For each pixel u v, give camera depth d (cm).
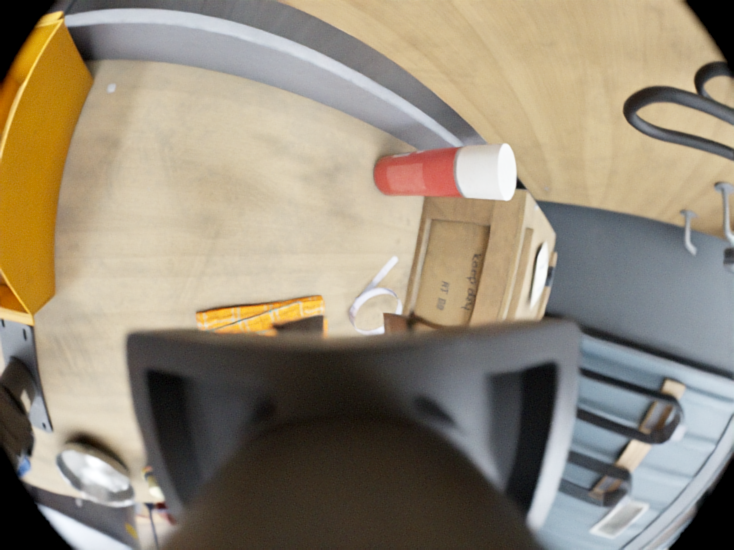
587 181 36.0
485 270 36.2
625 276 52.1
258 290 29.0
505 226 33.8
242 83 21.3
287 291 31.7
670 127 9.3
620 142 18.6
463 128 79.6
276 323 6.1
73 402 11.4
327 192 32.6
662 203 25.3
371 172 36.7
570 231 68.4
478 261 38.8
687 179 13.4
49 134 5.5
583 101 15.9
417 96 64.3
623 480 31.9
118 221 16.3
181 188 20.5
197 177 21.4
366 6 12.5
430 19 13.1
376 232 40.0
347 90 24.5
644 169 20.2
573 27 7.8
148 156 17.0
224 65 17.9
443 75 21.1
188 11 22.6
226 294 26.3
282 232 29.7
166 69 14.8
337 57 48.7
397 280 45.8
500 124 28.7
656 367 43.1
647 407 41.6
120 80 11.4
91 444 12.0
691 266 30.3
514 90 19.8
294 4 12.0
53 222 9.8
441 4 11.1
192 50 13.8
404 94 64.6
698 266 27.6
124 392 17.6
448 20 12.7
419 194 33.3
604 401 58.8
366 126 34.2
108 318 16.4
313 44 43.1
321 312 35.1
